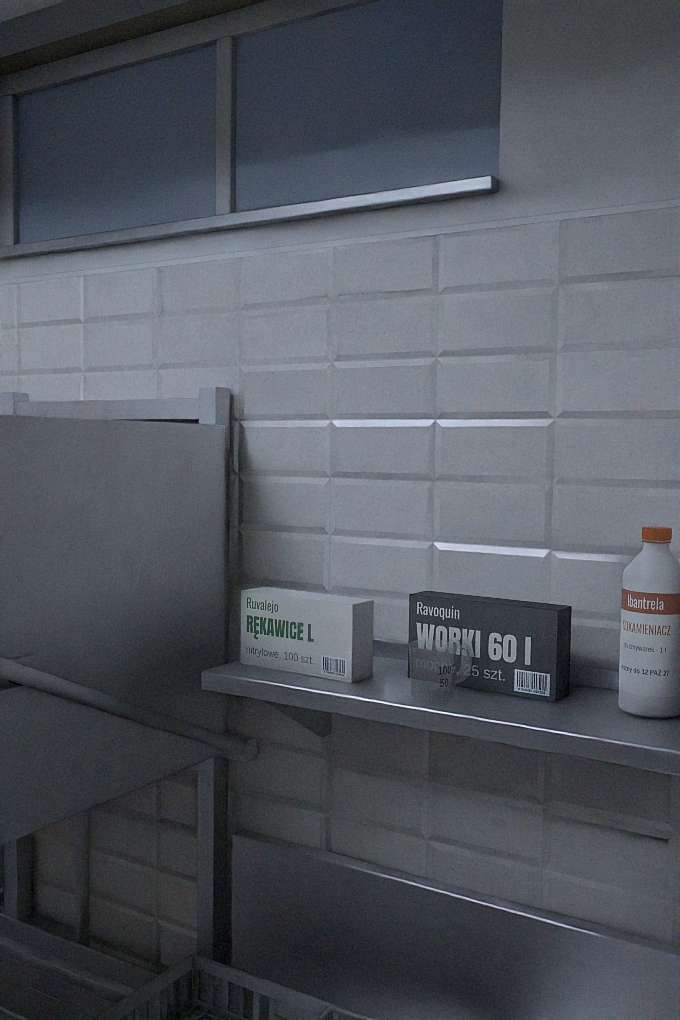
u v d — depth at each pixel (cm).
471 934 152.8
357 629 144.2
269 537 174.9
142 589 154.5
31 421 133.9
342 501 166.4
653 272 137.4
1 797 132.4
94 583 145.4
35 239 234.3
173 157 210.5
